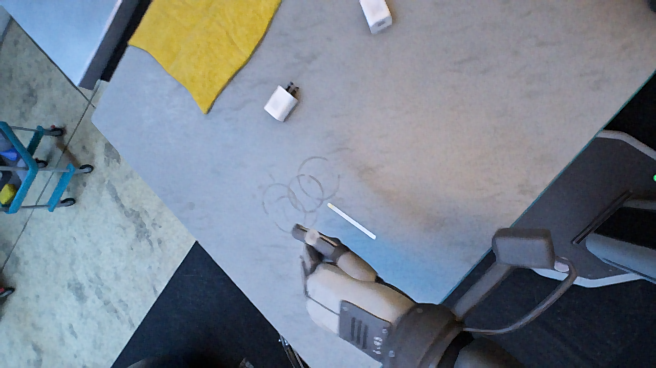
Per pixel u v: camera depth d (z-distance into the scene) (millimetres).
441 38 333
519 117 303
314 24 388
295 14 399
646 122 936
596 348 958
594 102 282
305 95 389
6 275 2132
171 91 471
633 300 931
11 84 2201
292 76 397
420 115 338
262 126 410
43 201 2013
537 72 299
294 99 380
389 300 168
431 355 133
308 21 392
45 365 1939
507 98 308
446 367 130
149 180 481
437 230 327
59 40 545
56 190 1757
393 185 345
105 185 1804
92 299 1806
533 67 301
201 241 439
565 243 798
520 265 132
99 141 1837
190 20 457
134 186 1717
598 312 960
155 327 1616
